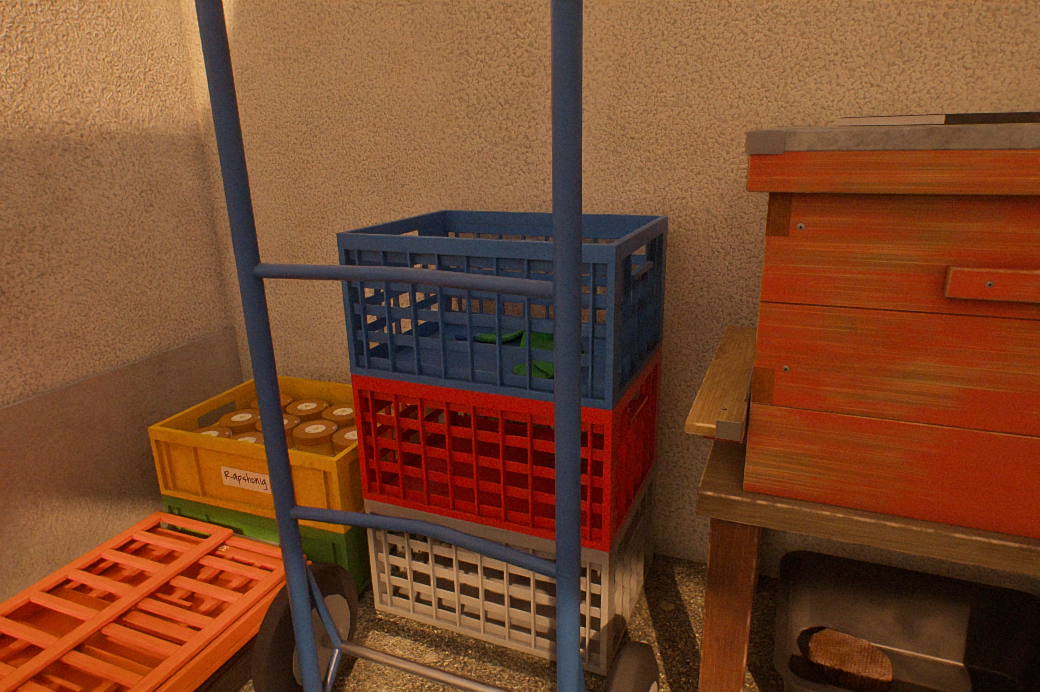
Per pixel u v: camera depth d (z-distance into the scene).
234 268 1.484
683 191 1.082
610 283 0.814
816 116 0.982
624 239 0.841
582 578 1.202
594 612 0.974
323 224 1.361
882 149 0.563
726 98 1.019
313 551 1.167
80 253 1.198
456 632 1.101
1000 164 0.537
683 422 1.196
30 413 1.136
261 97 1.329
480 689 0.851
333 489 1.108
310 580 0.854
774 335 0.660
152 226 1.326
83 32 1.166
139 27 1.260
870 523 0.663
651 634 1.087
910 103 0.935
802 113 0.988
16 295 1.107
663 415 1.206
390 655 0.906
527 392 0.903
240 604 1.006
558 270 0.573
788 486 0.699
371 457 1.068
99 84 1.200
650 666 0.780
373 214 1.311
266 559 1.134
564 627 0.685
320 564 0.961
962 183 0.550
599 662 0.997
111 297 1.261
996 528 0.635
